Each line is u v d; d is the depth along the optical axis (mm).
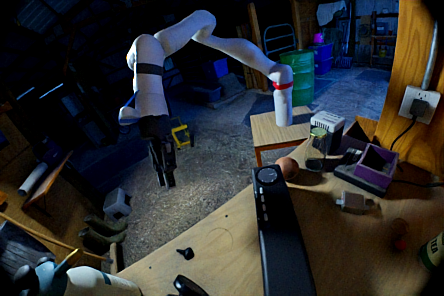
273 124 849
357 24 3140
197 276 303
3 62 1637
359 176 336
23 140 965
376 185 302
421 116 236
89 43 3992
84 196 1521
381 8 2390
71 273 188
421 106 228
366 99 2080
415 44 203
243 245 337
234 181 1604
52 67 3733
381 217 269
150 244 1251
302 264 197
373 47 3128
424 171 288
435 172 261
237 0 5887
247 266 296
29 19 1429
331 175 410
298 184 425
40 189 827
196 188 1678
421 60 208
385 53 2734
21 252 506
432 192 240
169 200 1641
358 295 182
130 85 6119
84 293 173
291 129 762
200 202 1506
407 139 314
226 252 334
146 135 300
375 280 187
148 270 335
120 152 3154
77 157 3995
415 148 300
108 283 226
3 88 838
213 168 1869
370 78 2656
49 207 966
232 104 3422
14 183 726
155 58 306
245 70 3664
